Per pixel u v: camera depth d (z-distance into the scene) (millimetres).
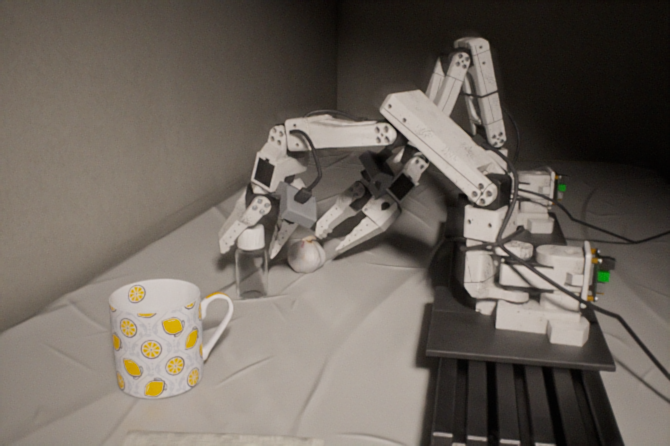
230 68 1319
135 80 988
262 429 586
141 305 677
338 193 1376
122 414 607
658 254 1023
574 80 1982
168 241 1036
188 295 673
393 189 909
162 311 605
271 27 1526
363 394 642
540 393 563
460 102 2071
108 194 941
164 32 1061
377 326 782
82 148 876
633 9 1900
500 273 660
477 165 658
